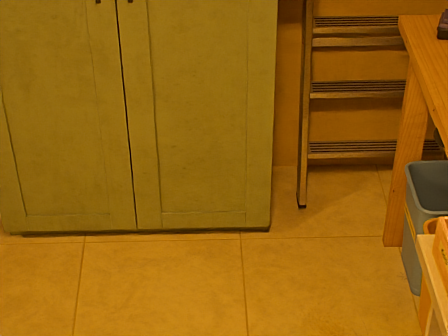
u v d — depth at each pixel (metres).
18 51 2.527
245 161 2.810
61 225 2.955
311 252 3.001
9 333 2.723
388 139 3.304
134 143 2.742
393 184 2.840
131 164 2.942
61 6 2.439
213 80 2.609
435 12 2.963
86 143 2.747
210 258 2.980
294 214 3.154
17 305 2.814
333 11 2.950
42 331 2.729
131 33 2.491
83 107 2.659
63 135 2.724
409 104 2.636
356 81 2.981
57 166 2.802
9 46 2.516
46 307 2.807
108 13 2.448
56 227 2.961
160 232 3.082
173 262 2.965
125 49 2.524
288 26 2.982
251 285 2.880
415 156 2.765
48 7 2.440
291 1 2.921
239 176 2.850
